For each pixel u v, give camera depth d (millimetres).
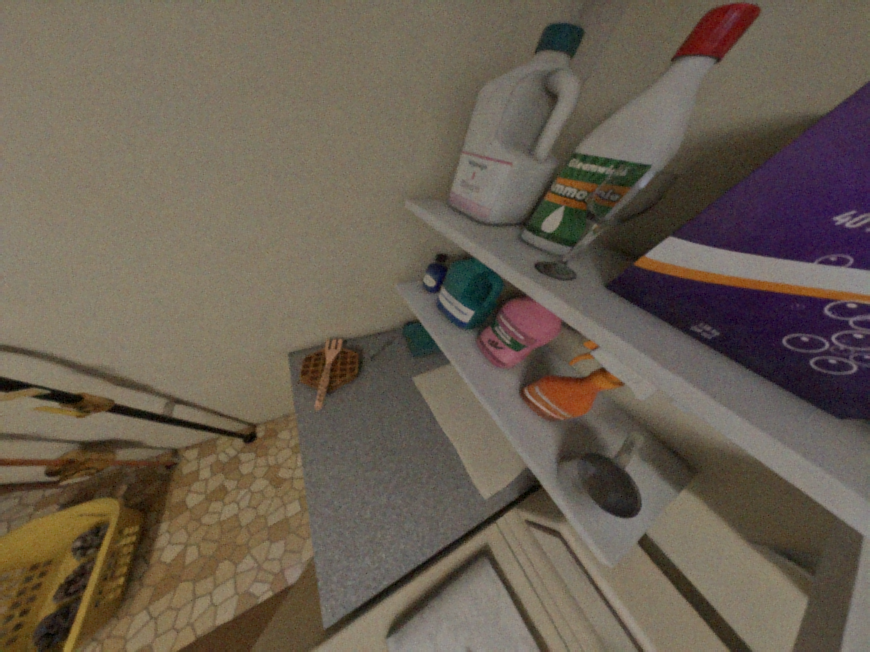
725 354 189
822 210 139
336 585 413
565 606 427
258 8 236
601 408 432
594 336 208
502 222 390
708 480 356
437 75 332
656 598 349
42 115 240
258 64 265
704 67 184
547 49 260
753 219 162
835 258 139
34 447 705
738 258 171
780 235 154
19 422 594
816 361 153
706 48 175
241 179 347
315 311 668
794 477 131
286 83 285
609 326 202
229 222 390
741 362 182
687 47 181
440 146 415
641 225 340
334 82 299
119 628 763
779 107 225
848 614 165
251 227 410
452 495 538
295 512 1037
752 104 237
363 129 352
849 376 144
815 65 206
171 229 367
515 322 383
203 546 924
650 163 218
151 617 787
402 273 672
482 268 431
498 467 596
